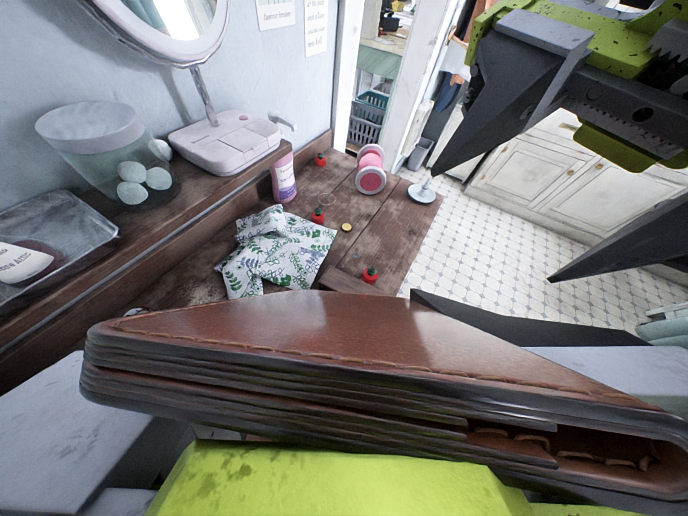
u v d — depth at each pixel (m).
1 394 0.309
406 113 1.529
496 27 0.099
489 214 1.944
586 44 0.084
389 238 0.555
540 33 0.089
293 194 0.595
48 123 0.209
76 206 0.268
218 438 0.053
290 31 0.433
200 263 0.467
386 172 0.716
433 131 2.281
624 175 1.443
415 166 2.156
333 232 0.544
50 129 0.204
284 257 0.464
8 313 0.193
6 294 0.204
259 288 0.433
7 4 0.189
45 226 0.249
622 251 0.069
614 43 0.089
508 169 1.762
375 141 2.170
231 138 0.341
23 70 0.211
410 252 0.536
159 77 0.298
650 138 0.094
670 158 0.100
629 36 0.088
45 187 0.259
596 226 1.719
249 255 0.421
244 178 0.346
